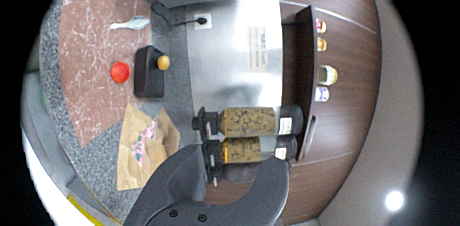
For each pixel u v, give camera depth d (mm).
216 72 690
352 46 564
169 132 639
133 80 375
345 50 584
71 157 142
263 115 442
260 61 656
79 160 161
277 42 615
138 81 366
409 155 252
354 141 818
